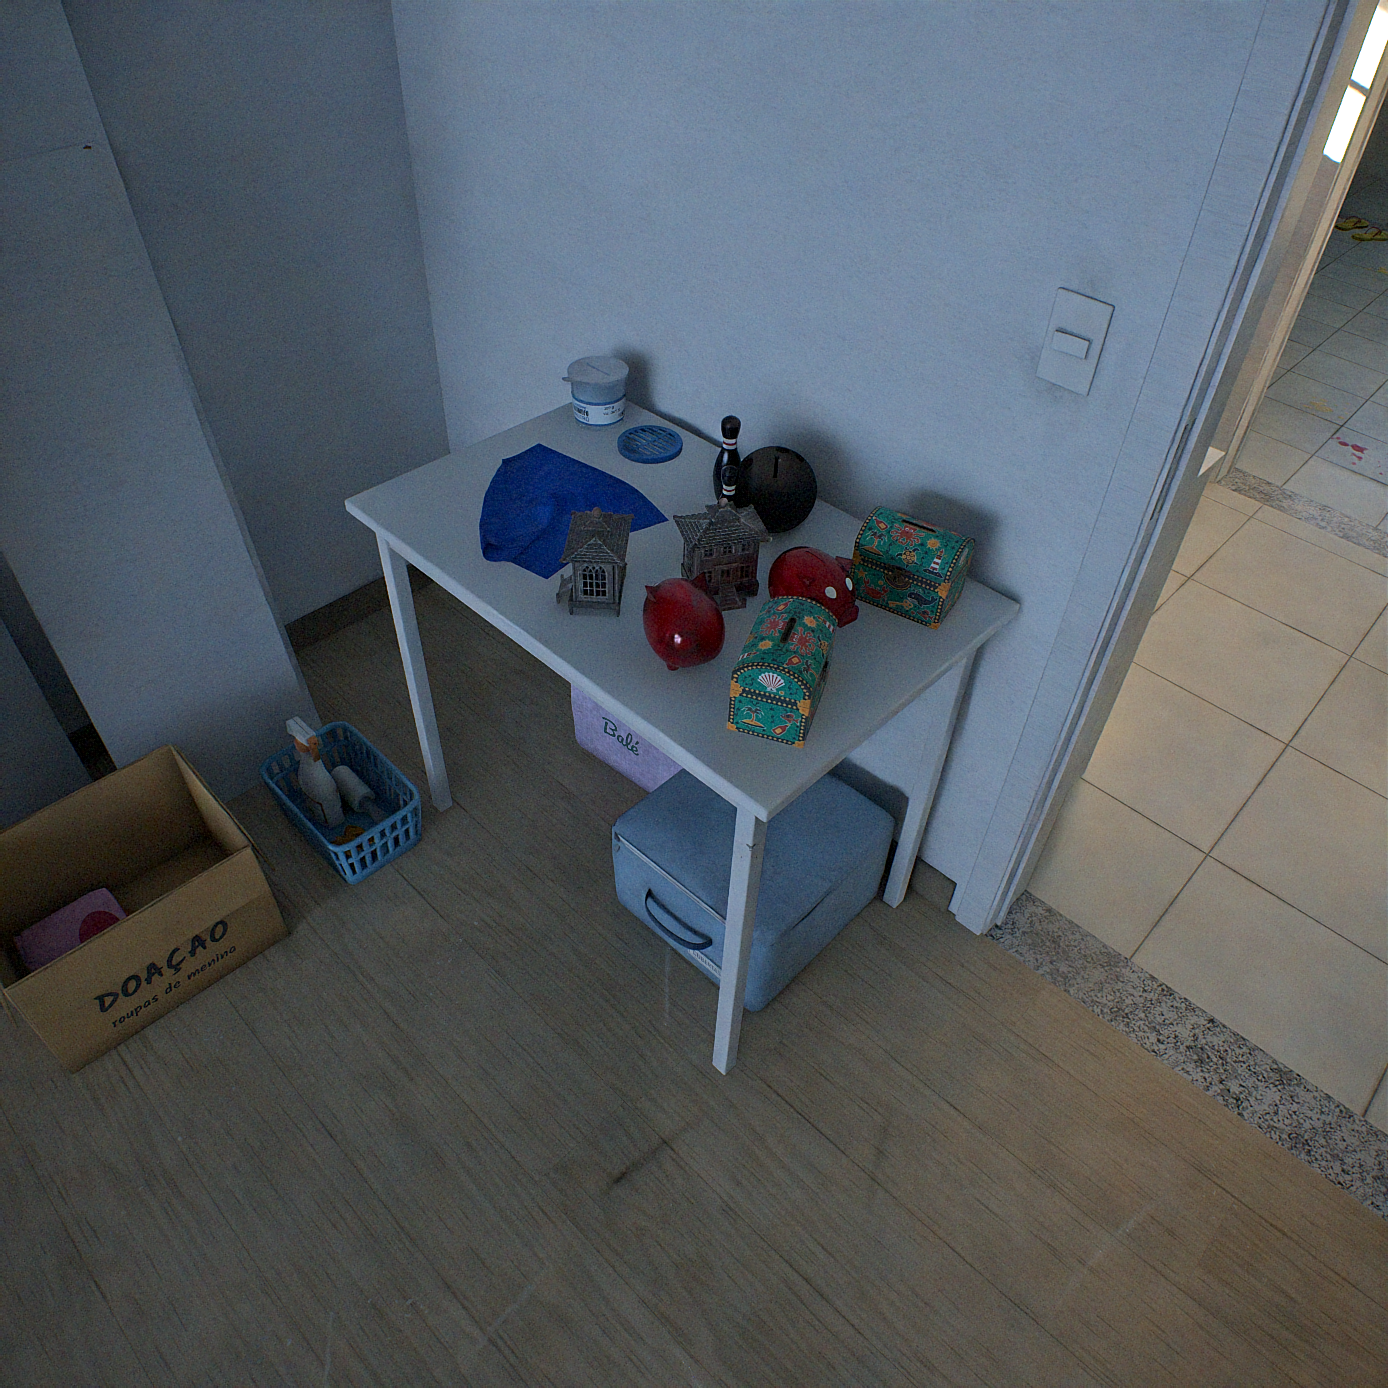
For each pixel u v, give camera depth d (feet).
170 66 5.409
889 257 4.527
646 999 5.964
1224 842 6.915
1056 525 4.582
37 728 6.479
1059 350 4.113
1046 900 6.538
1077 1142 5.383
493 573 4.914
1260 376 9.586
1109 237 3.798
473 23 5.669
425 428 7.955
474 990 5.974
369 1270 4.836
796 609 4.151
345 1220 5.002
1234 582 9.120
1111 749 7.542
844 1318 4.740
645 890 6.018
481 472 5.575
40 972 4.976
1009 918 6.432
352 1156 5.239
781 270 4.994
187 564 6.170
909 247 4.431
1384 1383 4.514
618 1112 5.462
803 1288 4.836
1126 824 7.016
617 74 5.115
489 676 7.953
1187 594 8.965
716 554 4.630
